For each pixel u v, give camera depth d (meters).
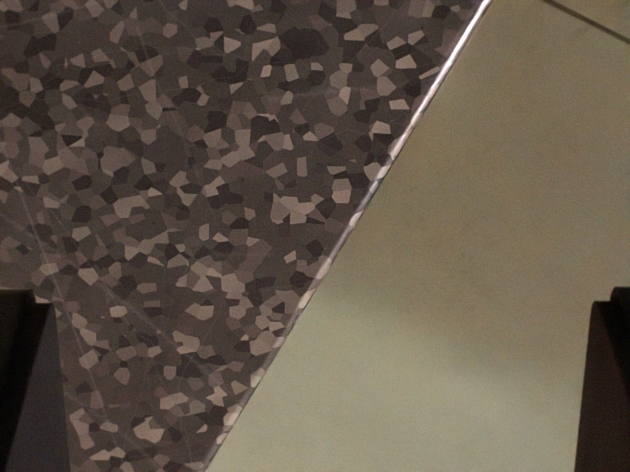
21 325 0.141
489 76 1.243
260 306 0.340
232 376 0.349
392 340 1.367
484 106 1.256
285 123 0.318
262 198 0.327
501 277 1.335
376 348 1.371
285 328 0.343
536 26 1.222
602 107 1.256
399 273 1.333
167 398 0.352
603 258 1.325
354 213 0.329
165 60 0.311
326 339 1.366
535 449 1.425
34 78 0.313
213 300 0.339
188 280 0.337
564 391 1.393
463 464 1.434
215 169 0.323
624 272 1.332
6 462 0.123
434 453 1.428
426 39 0.309
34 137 0.320
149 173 0.324
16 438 0.127
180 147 0.321
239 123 0.318
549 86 1.247
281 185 0.325
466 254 1.324
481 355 1.374
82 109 0.317
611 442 0.139
